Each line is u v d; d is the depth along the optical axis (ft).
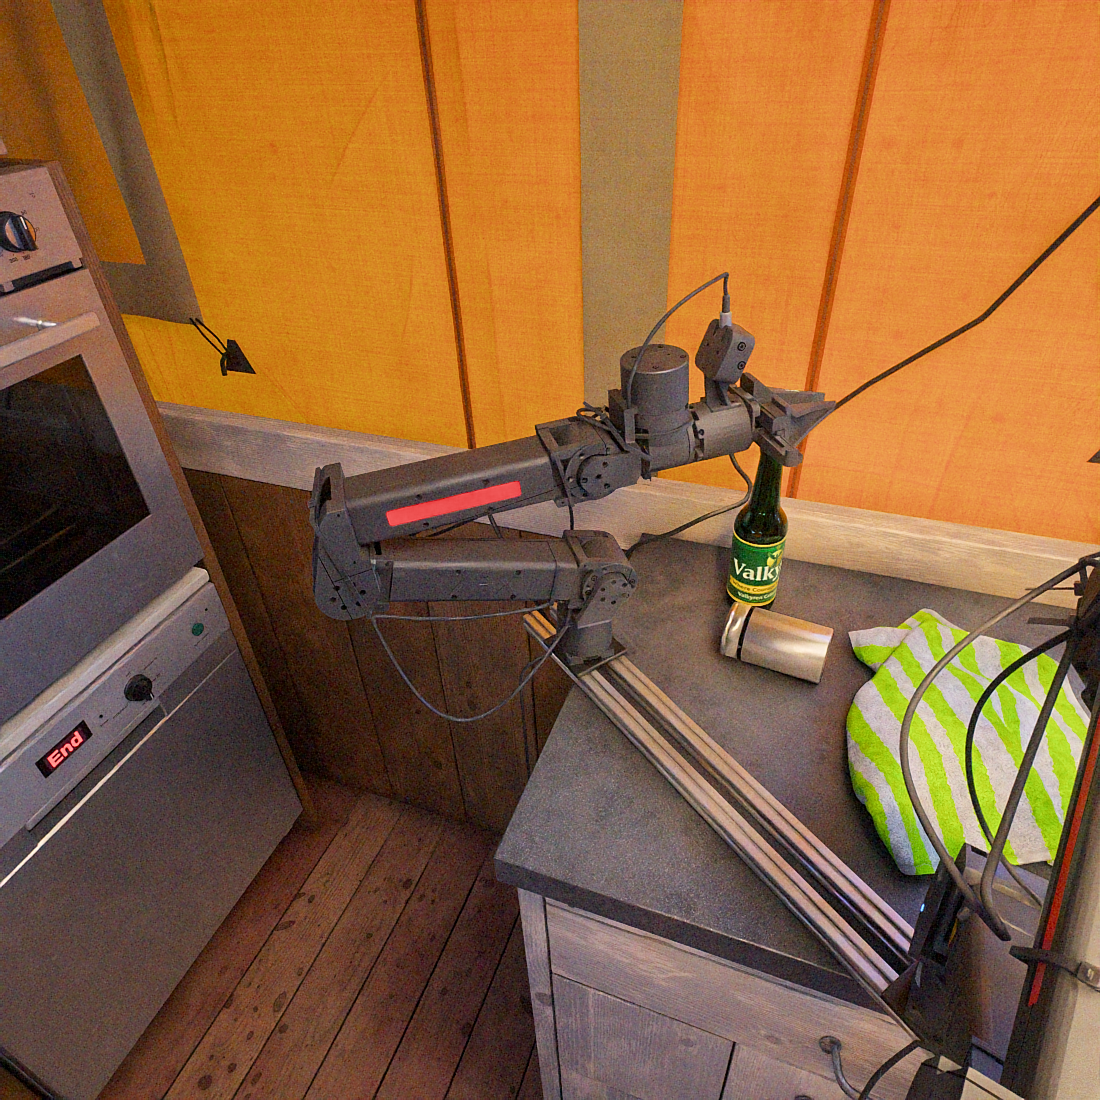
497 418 3.780
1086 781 0.937
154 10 3.193
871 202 2.678
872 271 2.802
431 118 3.039
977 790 2.213
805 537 3.217
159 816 4.106
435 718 5.030
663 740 2.440
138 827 3.977
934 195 2.597
